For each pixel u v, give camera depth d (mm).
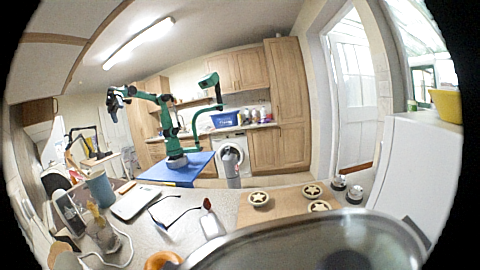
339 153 1401
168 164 701
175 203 433
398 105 342
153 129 2689
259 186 1892
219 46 2113
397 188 108
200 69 2451
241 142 2061
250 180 2106
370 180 296
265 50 1663
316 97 1448
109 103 325
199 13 1104
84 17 77
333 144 1444
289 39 1526
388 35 254
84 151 1855
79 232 167
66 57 124
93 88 1892
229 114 2049
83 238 168
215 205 408
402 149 108
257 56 1914
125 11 652
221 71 2083
